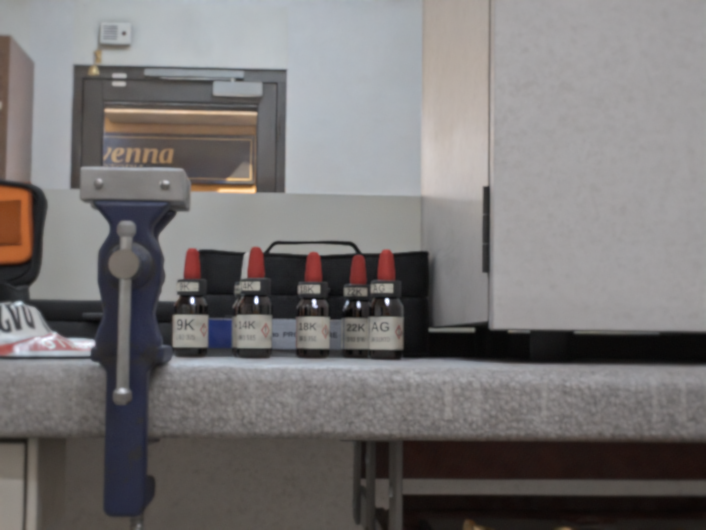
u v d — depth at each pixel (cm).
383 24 574.8
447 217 100.9
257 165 570.3
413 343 107.8
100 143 565.9
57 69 564.5
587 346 118.4
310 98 570.5
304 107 570.0
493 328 78.5
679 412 66.1
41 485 67.5
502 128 79.3
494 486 119.2
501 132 79.3
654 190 79.3
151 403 64.5
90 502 116.9
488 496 97.4
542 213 79.0
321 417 65.0
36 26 565.3
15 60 522.6
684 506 98.2
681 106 79.7
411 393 65.4
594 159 79.3
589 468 110.8
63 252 118.7
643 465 111.1
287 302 107.4
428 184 114.5
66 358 79.3
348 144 570.1
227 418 64.7
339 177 568.8
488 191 80.6
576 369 66.7
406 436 65.3
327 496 118.2
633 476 111.0
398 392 65.3
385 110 572.1
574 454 110.8
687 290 79.0
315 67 571.6
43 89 563.6
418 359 96.8
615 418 65.9
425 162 117.2
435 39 110.9
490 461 110.4
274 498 117.9
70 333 102.4
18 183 117.1
